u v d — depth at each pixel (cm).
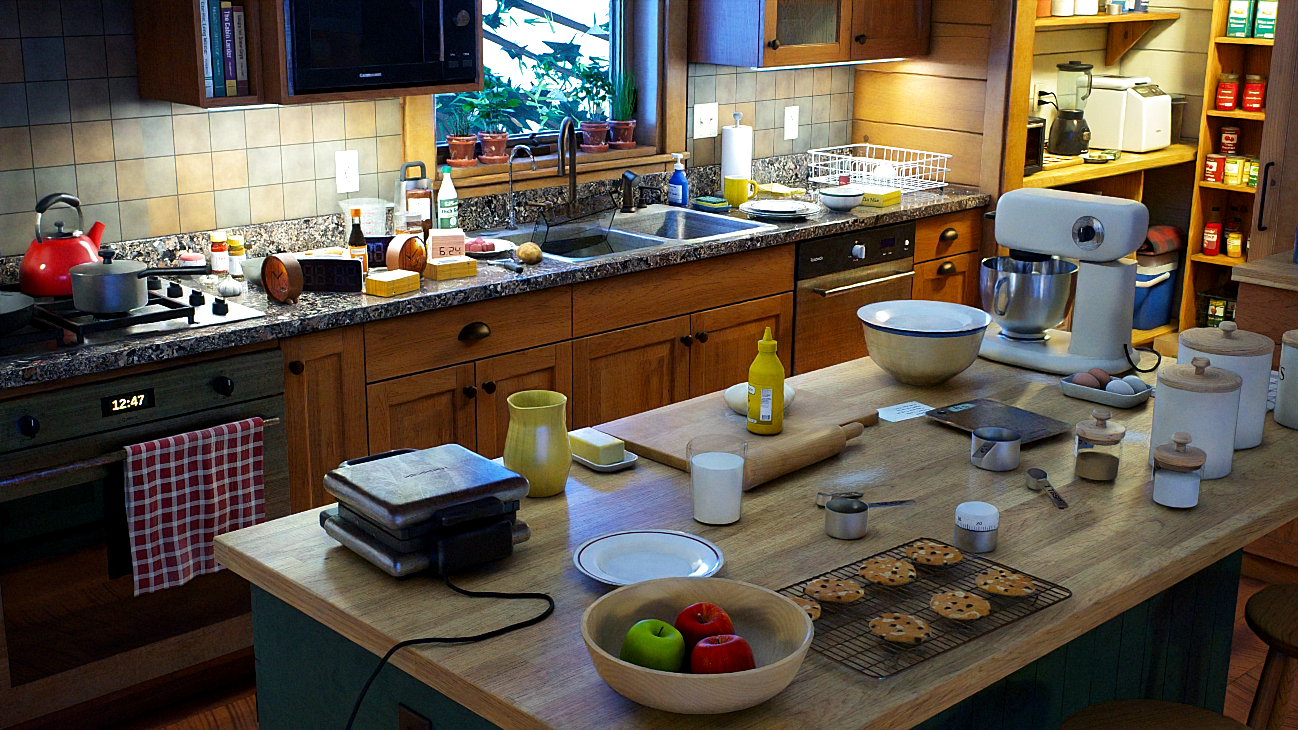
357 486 213.8
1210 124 653.6
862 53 524.0
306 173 422.2
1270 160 472.3
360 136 431.7
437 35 393.9
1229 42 636.4
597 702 177.6
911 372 299.8
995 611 198.6
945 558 213.0
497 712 179.3
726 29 499.2
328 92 378.6
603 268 419.1
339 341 367.4
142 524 331.7
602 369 430.0
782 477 252.3
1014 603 201.6
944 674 185.3
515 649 190.5
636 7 508.5
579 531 228.5
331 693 215.9
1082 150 635.9
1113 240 305.8
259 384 352.1
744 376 472.6
